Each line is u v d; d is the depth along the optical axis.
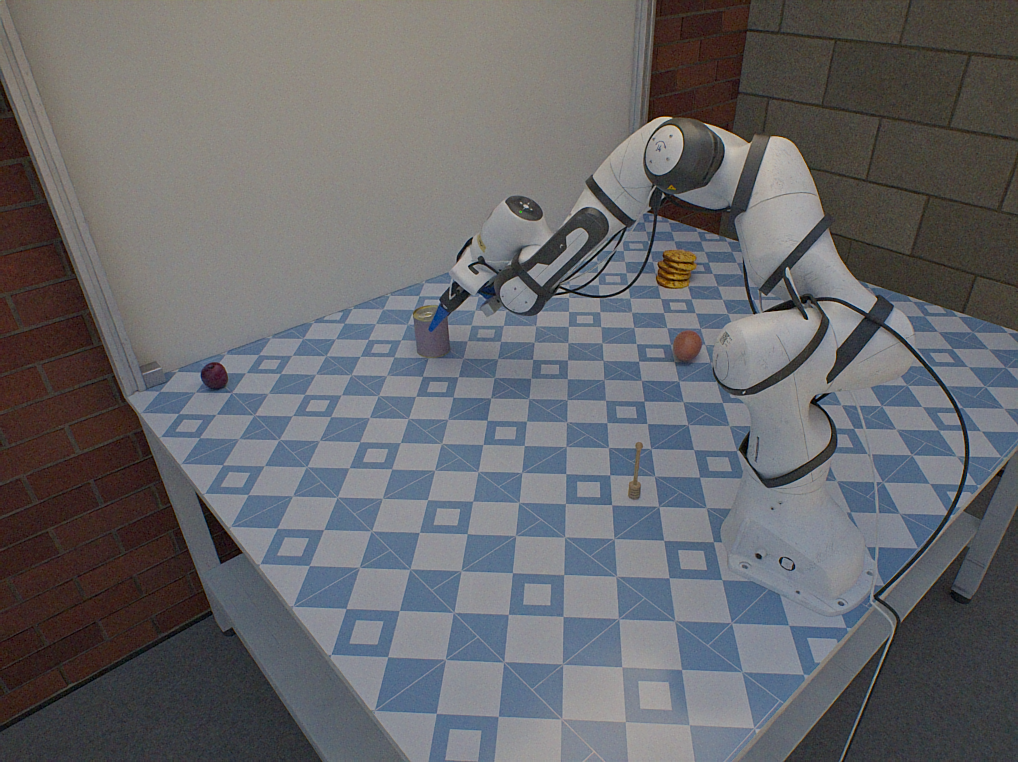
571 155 2.078
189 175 1.412
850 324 0.877
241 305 1.594
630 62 2.084
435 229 1.862
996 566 2.040
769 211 0.923
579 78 1.980
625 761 0.822
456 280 1.355
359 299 1.794
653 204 1.154
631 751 0.832
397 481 1.235
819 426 0.946
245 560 1.776
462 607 1.009
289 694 1.468
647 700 0.885
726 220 2.815
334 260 1.703
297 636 1.586
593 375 1.506
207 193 1.449
